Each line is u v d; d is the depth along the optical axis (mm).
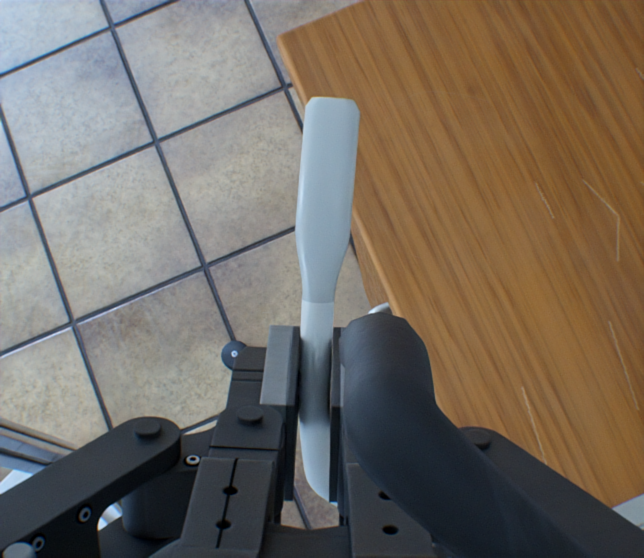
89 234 1625
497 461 198
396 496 60
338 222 235
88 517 186
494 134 713
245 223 1609
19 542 174
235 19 1685
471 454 60
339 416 217
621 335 676
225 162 1633
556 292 686
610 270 686
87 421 1562
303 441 254
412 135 717
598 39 722
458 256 696
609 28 723
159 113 1660
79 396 1571
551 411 670
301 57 736
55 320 1600
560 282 687
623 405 667
